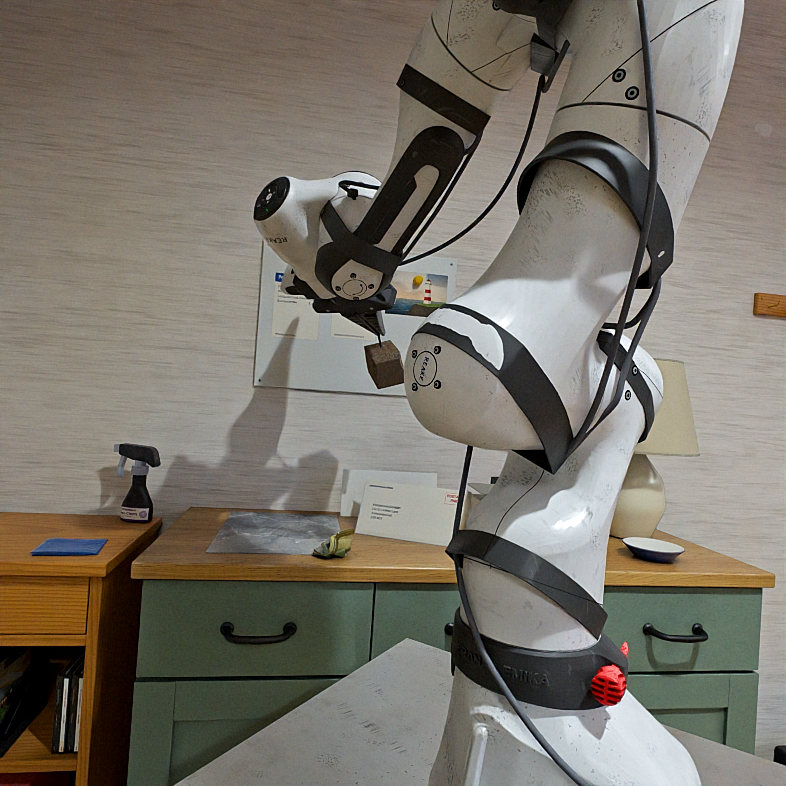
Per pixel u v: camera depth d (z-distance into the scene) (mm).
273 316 1256
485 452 1343
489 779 383
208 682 844
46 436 1189
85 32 1205
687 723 979
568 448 412
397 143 588
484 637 405
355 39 1298
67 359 1196
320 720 525
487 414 350
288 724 515
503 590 398
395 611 890
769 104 1471
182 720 838
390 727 521
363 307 892
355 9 1298
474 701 403
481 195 1344
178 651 837
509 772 378
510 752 378
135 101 1220
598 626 406
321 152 1284
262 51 1264
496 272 388
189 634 840
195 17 1241
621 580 940
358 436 1294
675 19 338
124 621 1005
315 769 455
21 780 882
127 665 1043
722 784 470
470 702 406
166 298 1229
